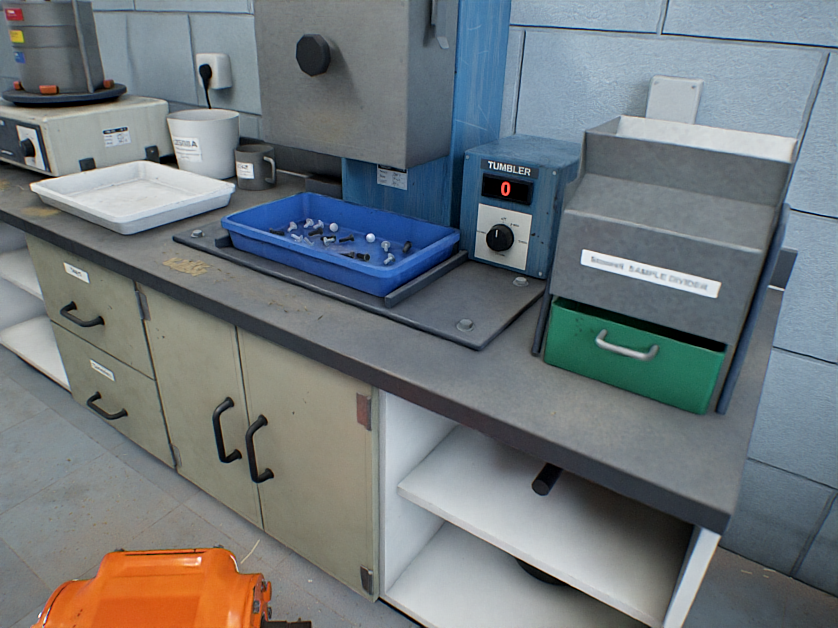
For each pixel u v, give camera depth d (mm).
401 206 1105
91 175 1351
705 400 650
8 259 1649
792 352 1023
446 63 865
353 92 855
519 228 936
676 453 604
